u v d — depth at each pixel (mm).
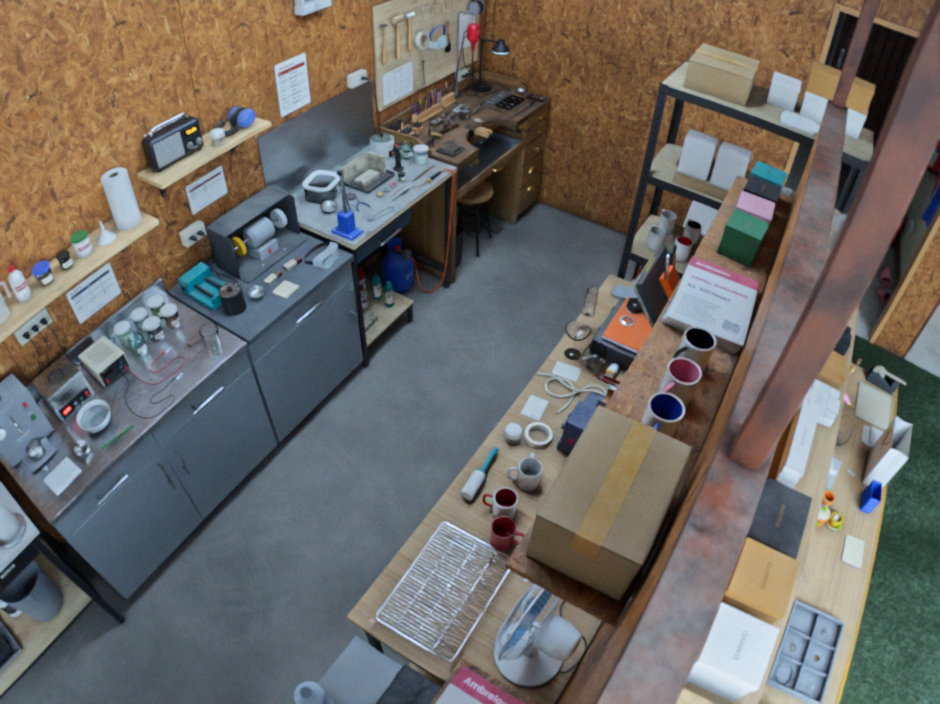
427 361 3639
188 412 2403
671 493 1068
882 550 2771
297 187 3244
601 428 1166
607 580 1060
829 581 1776
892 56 5003
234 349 2502
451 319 3889
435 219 3837
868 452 2140
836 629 1651
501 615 1829
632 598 1074
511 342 3765
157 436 2289
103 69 1944
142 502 2339
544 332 3832
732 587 993
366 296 3626
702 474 934
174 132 2266
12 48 1592
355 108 3356
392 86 3523
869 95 1956
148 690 2244
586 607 1082
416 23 3425
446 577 1914
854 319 1659
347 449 3196
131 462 2205
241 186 2891
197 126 2344
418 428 3305
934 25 386
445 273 4009
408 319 3850
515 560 1148
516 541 1989
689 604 689
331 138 3301
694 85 2228
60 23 1696
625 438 1149
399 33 3291
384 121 3650
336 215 3093
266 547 2787
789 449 1253
